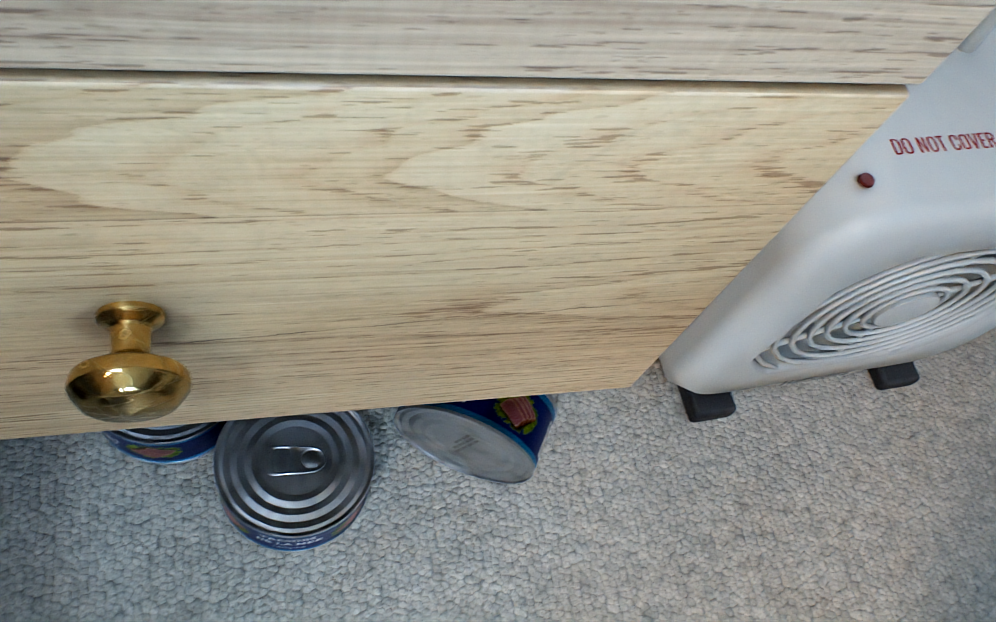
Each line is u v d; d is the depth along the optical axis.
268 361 0.315
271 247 0.244
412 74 0.188
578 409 0.561
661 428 0.568
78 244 0.226
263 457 0.466
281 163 0.209
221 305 0.270
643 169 0.238
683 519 0.542
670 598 0.518
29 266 0.232
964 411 0.627
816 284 0.417
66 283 0.243
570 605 0.504
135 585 0.459
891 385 0.609
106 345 0.282
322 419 0.482
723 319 0.464
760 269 0.424
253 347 0.302
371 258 0.259
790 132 0.234
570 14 0.179
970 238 0.408
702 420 0.570
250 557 0.477
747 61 0.203
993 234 0.411
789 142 0.238
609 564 0.519
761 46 0.199
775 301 0.430
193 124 0.191
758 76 0.209
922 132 0.401
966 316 0.544
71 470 0.477
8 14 0.156
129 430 0.456
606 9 0.180
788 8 0.189
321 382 0.343
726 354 0.488
